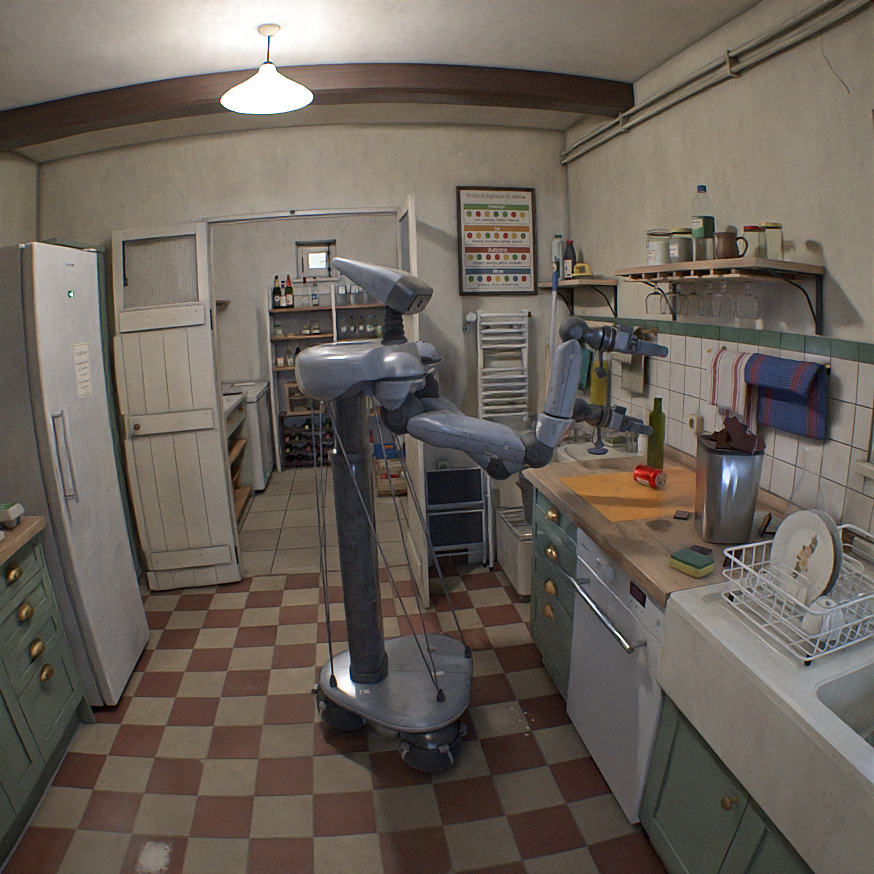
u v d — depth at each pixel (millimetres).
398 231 3009
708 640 1062
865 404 1272
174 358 2947
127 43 1540
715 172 1808
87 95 1874
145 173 2759
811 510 1110
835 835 640
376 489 5049
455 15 1657
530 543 2933
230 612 2973
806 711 777
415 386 1590
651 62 1972
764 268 1353
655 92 2080
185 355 2963
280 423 5601
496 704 2223
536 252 3192
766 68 1405
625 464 2257
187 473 3090
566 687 2015
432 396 1979
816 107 1252
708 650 1059
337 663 2076
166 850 1408
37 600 1728
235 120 2611
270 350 5393
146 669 2402
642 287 2461
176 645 2625
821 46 1166
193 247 2903
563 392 1468
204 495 3144
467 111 2753
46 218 2699
